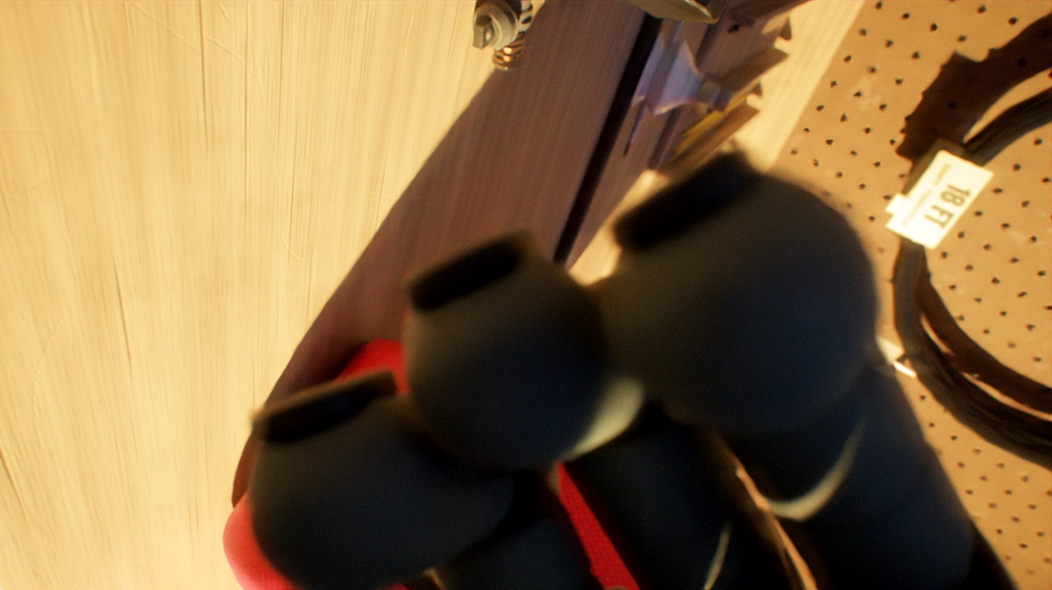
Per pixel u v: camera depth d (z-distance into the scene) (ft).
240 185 0.488
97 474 0.522
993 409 2.165
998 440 2.064
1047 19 1.810
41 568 0.526
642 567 0.219
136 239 0.435
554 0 0.751
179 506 0.643
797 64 2.137
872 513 0.174
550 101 0.891
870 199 2.218
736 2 1.371
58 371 0.438
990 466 2.385
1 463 0.440
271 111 0.476
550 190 1.080
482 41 0.609
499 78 0.738
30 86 0.333
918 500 0.176
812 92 2.152
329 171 0.568
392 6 0.527
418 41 0.579
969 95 1.963
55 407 0.452
